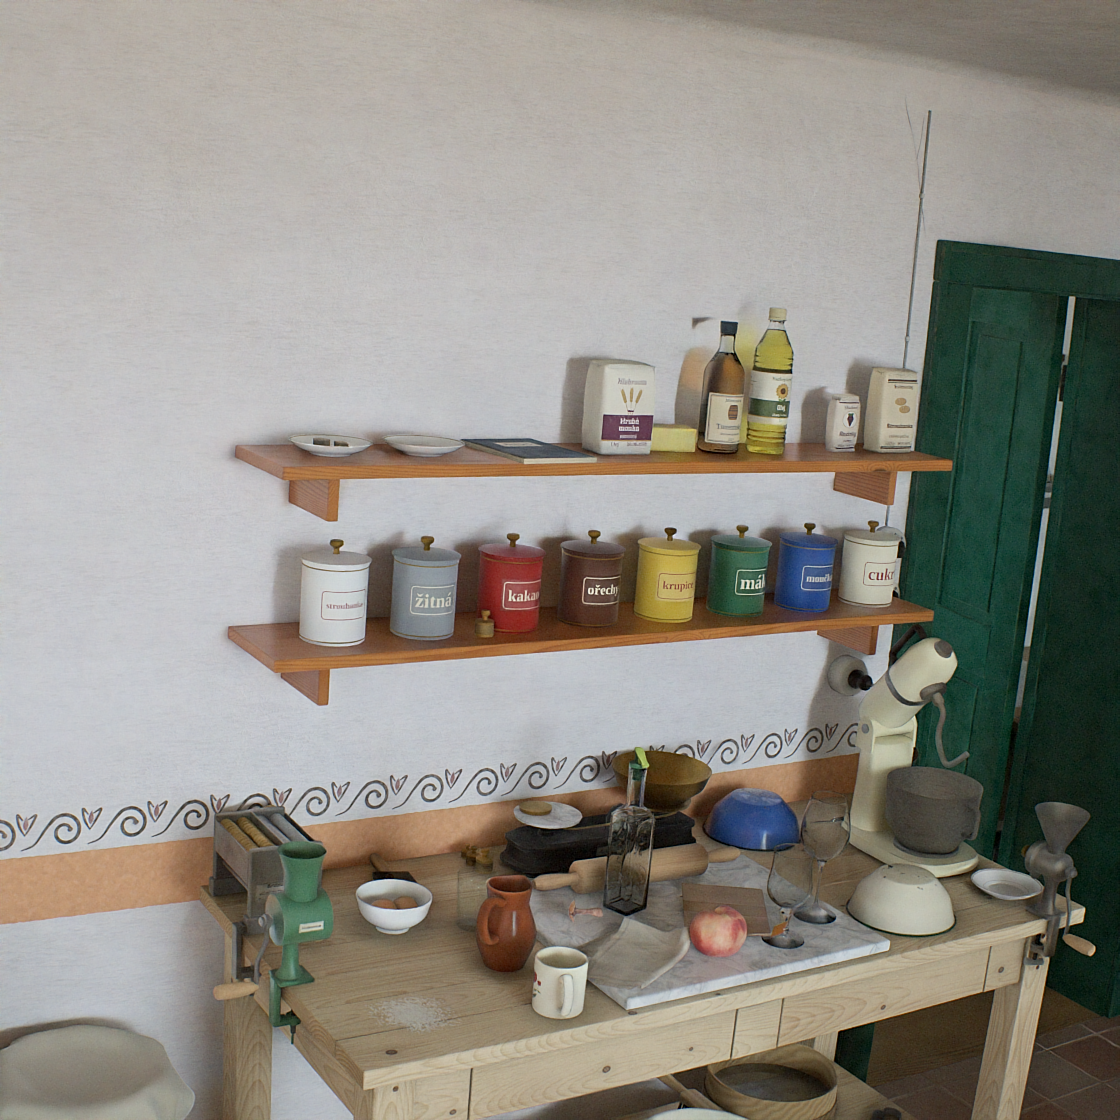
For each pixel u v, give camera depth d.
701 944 2.670
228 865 2.795
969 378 4.759
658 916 2.845
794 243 3.231
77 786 2.701
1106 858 4.319
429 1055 2.339
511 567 2.859
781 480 3.340
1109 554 4.287
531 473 2.772
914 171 3.353
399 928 2.711
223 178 2.612
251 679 2.827
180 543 2.708
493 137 2.845
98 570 2.644
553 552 3.092
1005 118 3.456
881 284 3.369
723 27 2.988
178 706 2.767
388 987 2.540
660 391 3.140
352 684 2.932
